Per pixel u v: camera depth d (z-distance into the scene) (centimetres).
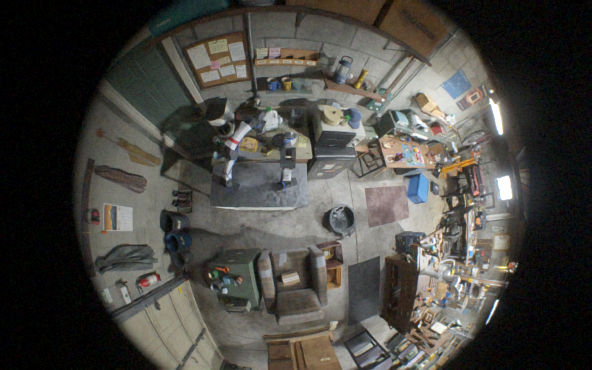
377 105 116.4
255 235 189.3
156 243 110.8
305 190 116.0
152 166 116.7
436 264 131.5
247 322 154.2
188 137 145.2
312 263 146.8
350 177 228.8
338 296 186.6
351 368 139.0
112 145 45.3
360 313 182.8
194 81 67.3
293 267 148.5
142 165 98.1
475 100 56.3
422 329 91.4
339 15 23.0
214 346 118.2
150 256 85.0
